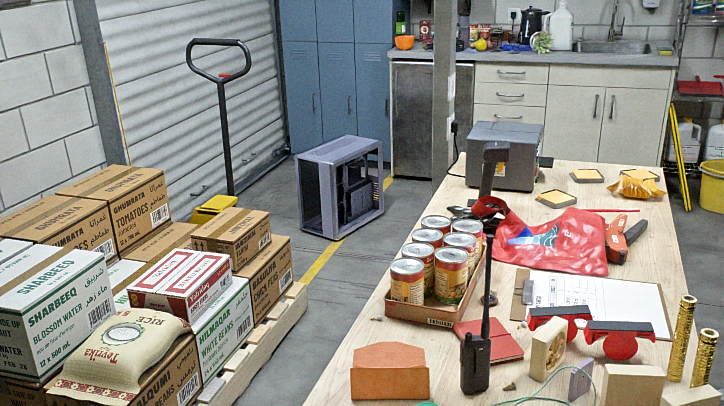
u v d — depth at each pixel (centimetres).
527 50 412.2
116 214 275.0
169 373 213.8
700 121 439.9
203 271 240.4
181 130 380.4
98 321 225.9
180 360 219.3
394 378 115.0
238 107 440.6
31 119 286.8
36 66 286.5
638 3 425.0
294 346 282.5
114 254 276.3
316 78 470.5
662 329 132.8
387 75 451.6
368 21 441.3
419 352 128.2
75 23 305.0
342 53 456.3
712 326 287.4
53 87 296.4
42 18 287.0
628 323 123.5
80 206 263.9
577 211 170.4
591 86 398.0
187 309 226.2
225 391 241.3
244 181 454.6
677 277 152.2
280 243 287.4
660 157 400.2
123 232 280.4
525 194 200.6
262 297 273.2
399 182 457.3
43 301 201.1
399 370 114.7
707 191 395.4
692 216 391.2
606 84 394.1
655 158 401.4
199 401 231.8
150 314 219.2
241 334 258.8
